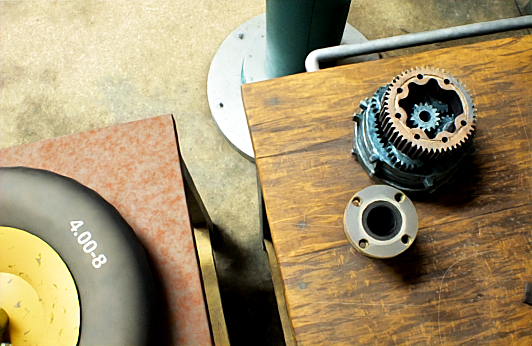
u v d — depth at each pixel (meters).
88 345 0.539
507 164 0.509
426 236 0.489
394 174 0.470
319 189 0.503
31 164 0.682
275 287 1.086
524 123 0.522
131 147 0.688
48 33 1.478
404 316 0.467
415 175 0.454
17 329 0.566
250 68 1.277
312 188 0.503
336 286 0.476
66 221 0.573
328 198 0.500
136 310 0.553
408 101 0.459
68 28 1.482
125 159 0.683
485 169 0.508
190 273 0.639
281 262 0.483
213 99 1.356
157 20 1.485
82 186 0.611
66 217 0.575
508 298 0.471
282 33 1.021
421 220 0.493
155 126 0.696
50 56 1.455
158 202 0.666
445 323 0.465
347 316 0.468
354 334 0.463
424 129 0.446
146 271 0.583
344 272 0.480
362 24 1.477
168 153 0.685
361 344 0.460
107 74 1.435
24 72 1.441
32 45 1.467
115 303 0.547
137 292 0.561
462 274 0.478
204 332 0.618
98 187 0.672
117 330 0.539
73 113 1.401
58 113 1.402
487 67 0.542
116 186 0.672
